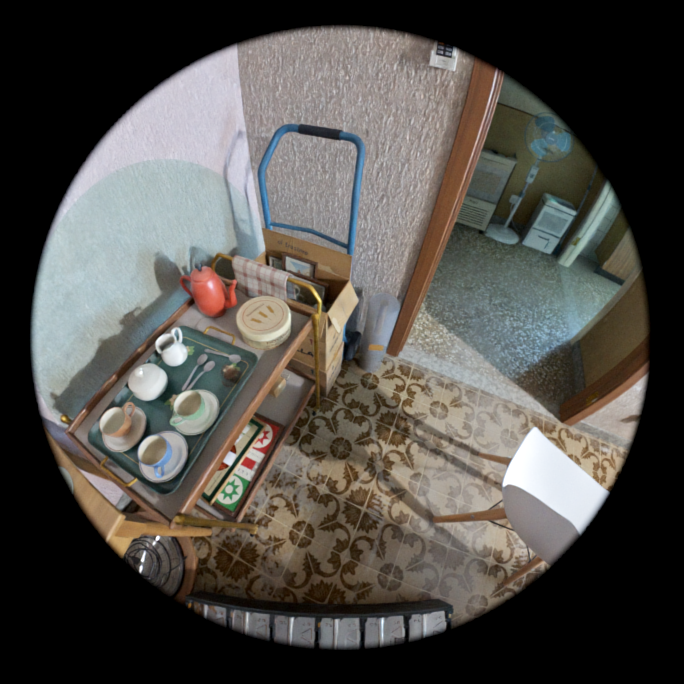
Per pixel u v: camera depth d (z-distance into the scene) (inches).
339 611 31.90
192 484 21.39
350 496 45.47
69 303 24.46
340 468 48.22
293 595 36.04
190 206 35.03
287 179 41.89
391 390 58.22
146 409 24.84
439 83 25.13
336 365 53.52
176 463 21.87
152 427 23.85
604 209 71.88
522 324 72.31
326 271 40.16
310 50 26.86
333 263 38.58
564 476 31.71
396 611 31.24
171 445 22.79
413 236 40.34
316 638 29.50
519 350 66.71
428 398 57.53
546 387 60.41
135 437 22.76
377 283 50.03
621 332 50.03
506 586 36.48
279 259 41.92
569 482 31.21
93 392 30.47
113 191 24.64
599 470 48.17
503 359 64.74
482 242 96.10
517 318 73.59
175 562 36.12
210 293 28.77
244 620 29.47
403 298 50.03
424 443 51.68
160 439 21.87
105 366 31.21
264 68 30.19
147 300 34.23
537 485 31.45
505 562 39.11
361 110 30.48
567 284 85.19
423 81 25.61
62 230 20.94
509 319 73.14
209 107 30.62
